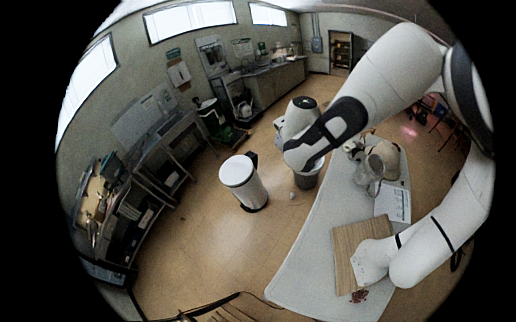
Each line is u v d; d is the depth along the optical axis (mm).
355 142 784
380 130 1848
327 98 2832
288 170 1623
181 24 803
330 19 2444
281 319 520
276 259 970
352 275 309
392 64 78
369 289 241
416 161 1265
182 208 1443
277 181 1543
